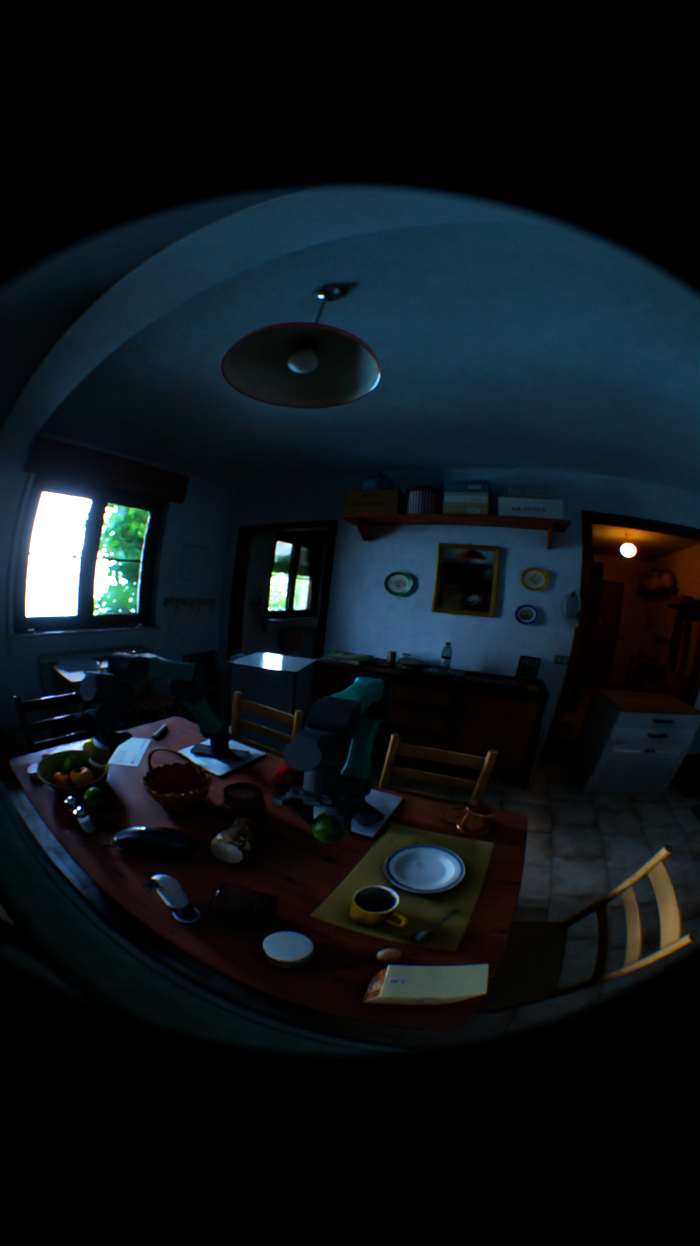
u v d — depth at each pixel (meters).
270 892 0.421
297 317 0.712
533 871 0.951
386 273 0.421
